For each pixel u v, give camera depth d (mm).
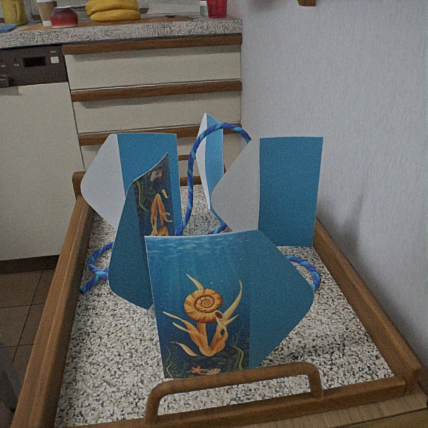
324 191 740
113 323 465
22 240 1501
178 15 1320
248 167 527
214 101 1363
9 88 1242
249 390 383
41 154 1359
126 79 1286
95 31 1186
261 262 340
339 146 658
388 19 479
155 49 1256
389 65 490
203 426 348
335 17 618
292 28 812
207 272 334
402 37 456
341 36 606
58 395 378
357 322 455
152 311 481
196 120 1385
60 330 414
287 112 903
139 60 1264
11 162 1355
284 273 350
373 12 510
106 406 371
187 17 1298
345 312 470
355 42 566
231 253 328
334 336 438
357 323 454
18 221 1462
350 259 658
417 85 440
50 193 1430
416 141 454
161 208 469
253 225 571
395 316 534
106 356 423
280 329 382
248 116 1290
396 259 521
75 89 1295
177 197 577
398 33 463
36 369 417
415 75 441
